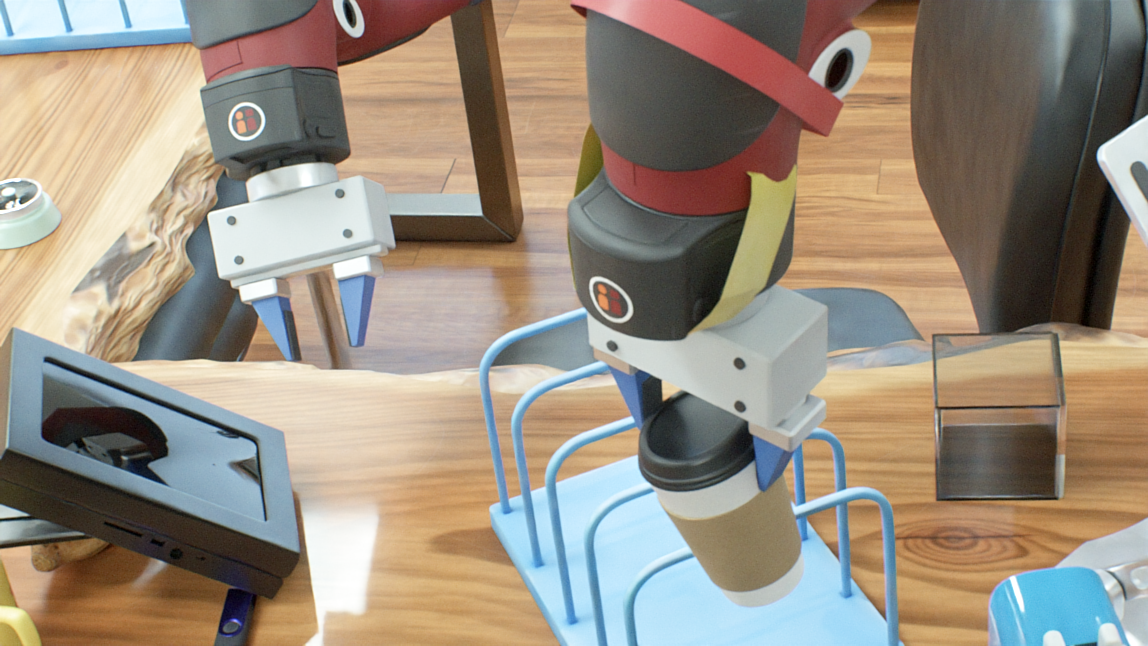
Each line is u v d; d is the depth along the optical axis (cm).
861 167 311.8
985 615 126.6
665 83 84.0
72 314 164.1
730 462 99.2
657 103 84.7
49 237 173.4
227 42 132.9
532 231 307.3
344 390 151.9
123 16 198.5
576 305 290.9
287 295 135.7
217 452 137.3
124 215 174.9
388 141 333.0
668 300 88.8
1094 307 165.0
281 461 140.3
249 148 129.4
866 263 291.6
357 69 353.5
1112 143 106.3
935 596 128.3
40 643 124.0
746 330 94.1
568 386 149.8
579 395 148.4
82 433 130.5
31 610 136.2
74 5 204.3
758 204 88.2
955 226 184.7
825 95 88.0
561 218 309.3
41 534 133.8
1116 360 145.1
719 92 83.9
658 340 90.4
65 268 169.3
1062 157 156.5
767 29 83.0
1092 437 138.8
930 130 188.9
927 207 301.2
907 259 291.3
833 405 144.4
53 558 136.4
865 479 137.8
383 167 326.6
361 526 139.5
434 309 293.9
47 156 184.4
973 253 176.4
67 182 180.4
